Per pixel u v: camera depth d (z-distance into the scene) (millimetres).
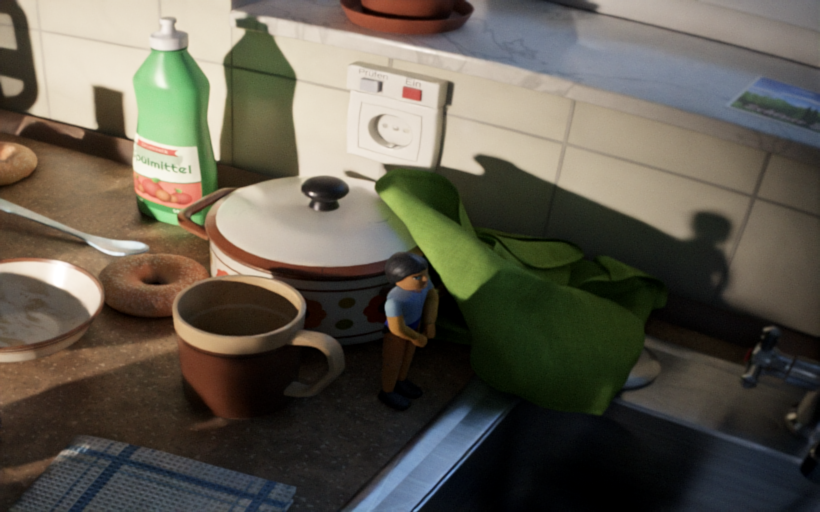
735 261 784
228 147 988
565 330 747
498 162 843
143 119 878
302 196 795
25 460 689
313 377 767
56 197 985
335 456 699
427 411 738
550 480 825
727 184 743
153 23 926
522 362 725
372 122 876
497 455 765
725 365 779
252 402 713
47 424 719
